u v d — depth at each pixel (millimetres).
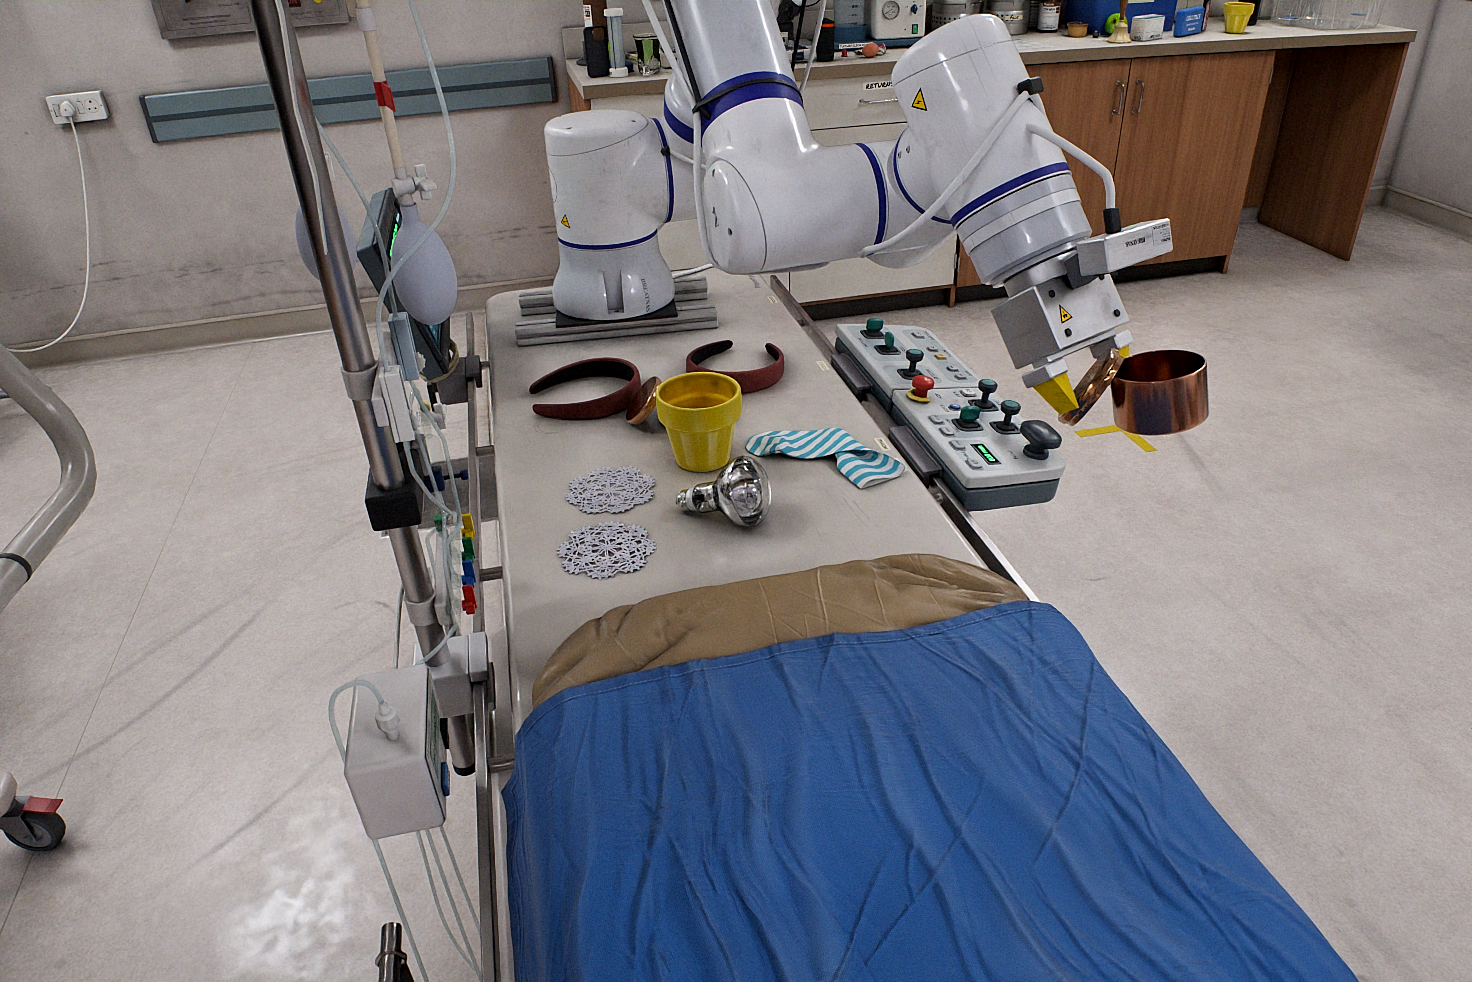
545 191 3694
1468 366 3155
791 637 823
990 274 774
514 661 927
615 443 1273
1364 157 3836
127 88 3188
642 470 1213
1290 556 2328
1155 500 2555
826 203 831
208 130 3294
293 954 1543
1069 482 2645
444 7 3294
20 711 2035
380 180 3533
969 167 738
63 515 926
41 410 973
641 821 661
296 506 2692
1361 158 3851
